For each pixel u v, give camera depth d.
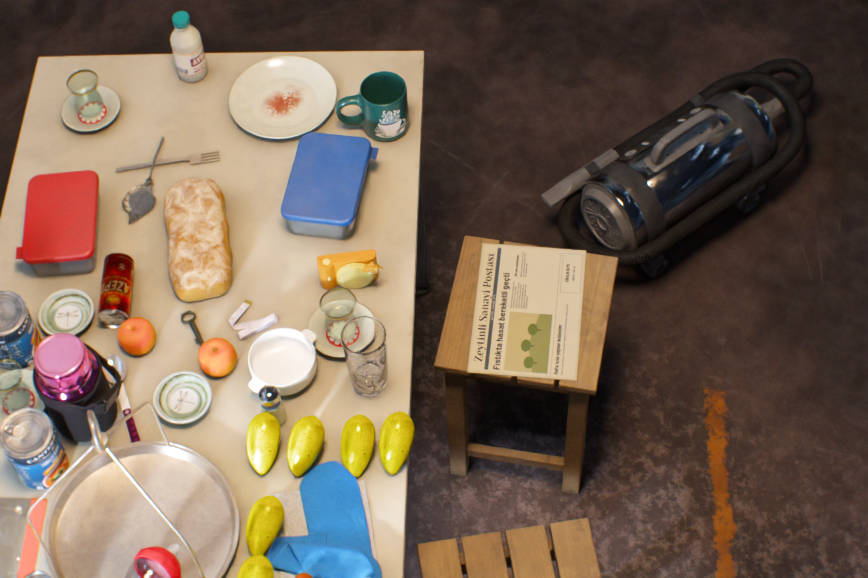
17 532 2.381
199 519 2.383
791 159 3.479
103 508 2.398
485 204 3.637
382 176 2.755
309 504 2.391
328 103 2.836
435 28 3.961
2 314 2.484
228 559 2.325
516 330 2.893
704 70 3.852
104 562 2.345
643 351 3.395
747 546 3.122
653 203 3.328
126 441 2.468
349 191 2.657
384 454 2.400
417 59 2.910
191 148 2.807
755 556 3.109
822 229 3.564
